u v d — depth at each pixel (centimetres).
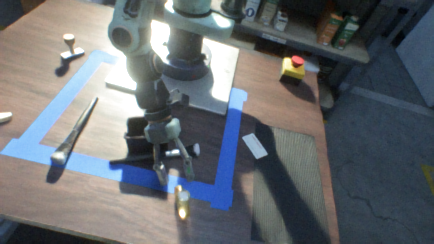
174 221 50.8
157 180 55.3
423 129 225.3
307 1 184.7
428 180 186.5
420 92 263.4
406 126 222.2
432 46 263.2
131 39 36.8
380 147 197.1
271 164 64.7
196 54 74.4
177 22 64.7
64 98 63.1
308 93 87.8
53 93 63.3
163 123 43.1
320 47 161.0
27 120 57.1
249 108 76.2
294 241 53.6
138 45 37.7
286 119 77.0
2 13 193.5
